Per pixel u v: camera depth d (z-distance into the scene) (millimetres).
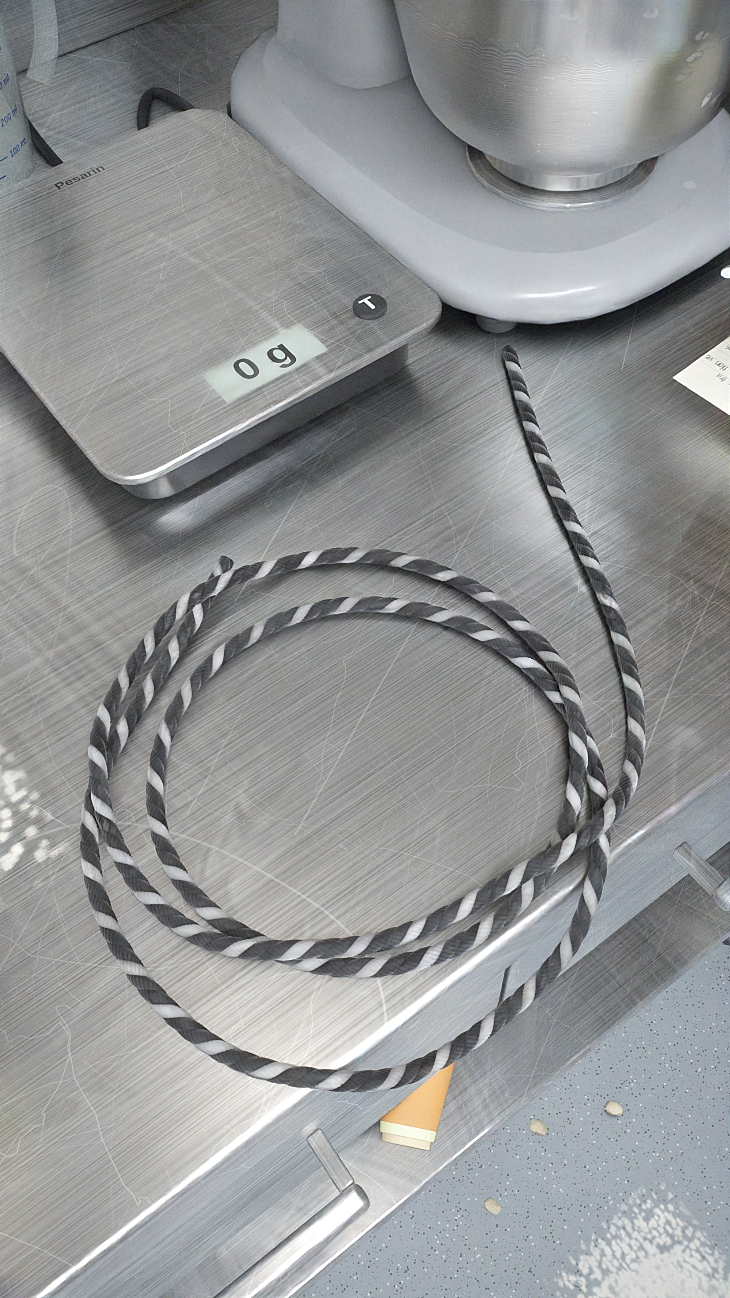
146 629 517
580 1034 1086
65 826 463
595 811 450
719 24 501
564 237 603
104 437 530
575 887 440
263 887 444
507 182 626
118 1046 413
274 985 423
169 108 754
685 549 530
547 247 599
